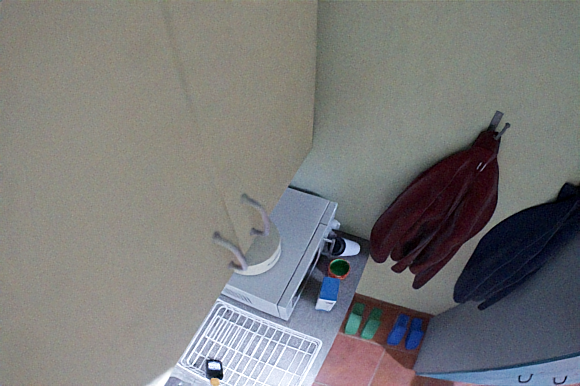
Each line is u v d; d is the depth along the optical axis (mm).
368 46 554
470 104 545
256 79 379
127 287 272
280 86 462
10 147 112
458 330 1230
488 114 537
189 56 239
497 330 860
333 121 791
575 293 483
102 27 138
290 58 452
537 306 666
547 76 365
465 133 616
